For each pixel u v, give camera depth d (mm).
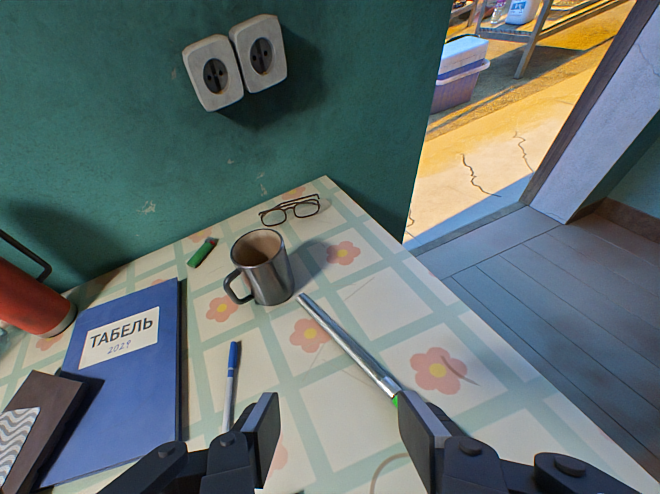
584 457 233
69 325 505
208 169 503
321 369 336
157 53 368
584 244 1147
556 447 241
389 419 286
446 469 63
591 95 970
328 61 444
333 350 346
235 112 451
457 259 1259
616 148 970
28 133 382
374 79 489
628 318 947
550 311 1025
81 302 537
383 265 405
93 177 449
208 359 385
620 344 909
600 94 949
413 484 250
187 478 76
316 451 285
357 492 257
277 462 288
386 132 576
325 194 544
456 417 272
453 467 63
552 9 1917
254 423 94
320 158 567
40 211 458
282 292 390
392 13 427
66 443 345
